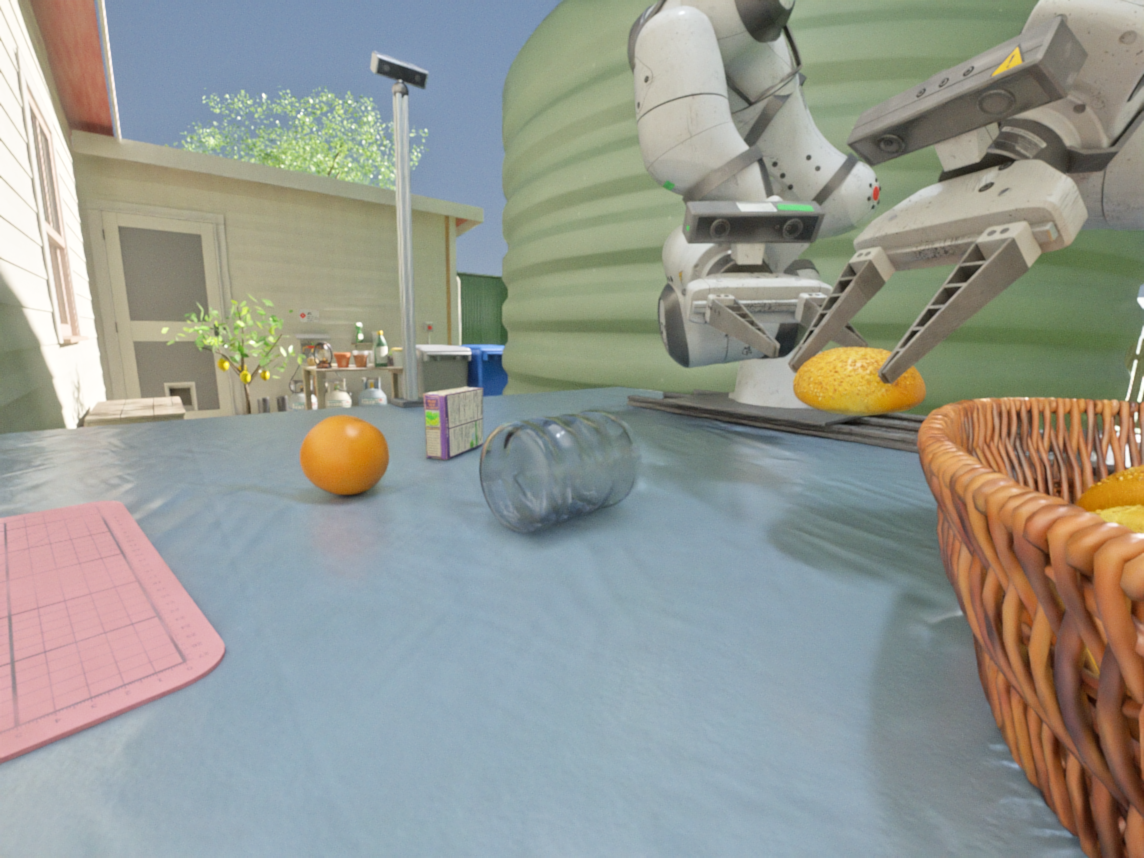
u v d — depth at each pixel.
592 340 2.064
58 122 3.232
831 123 1.485
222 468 0.487
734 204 0.447
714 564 0.305
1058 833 0.135
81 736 0.162
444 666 0.206
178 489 0.420
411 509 0.388
